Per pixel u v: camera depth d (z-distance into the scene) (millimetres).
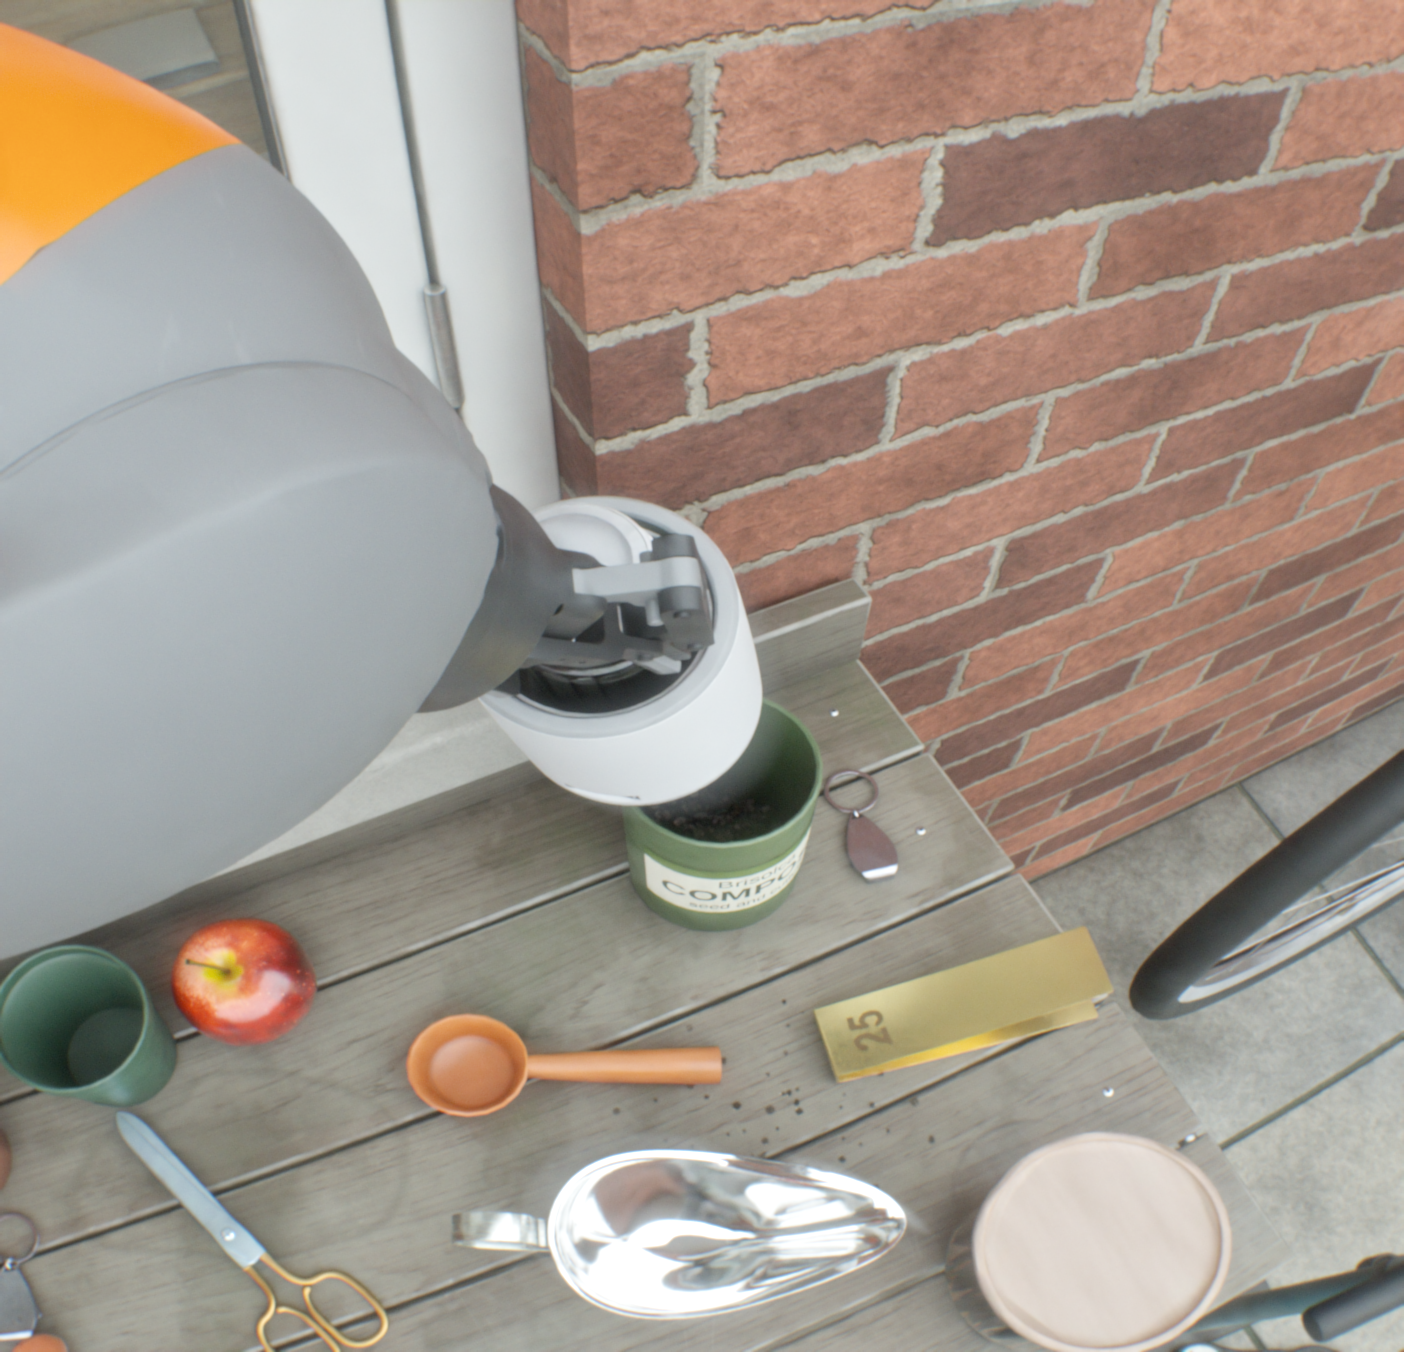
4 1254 660
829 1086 734
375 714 196
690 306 591
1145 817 1743
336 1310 655
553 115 491
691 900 742
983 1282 563
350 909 792
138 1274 660
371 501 172
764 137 521
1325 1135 1522
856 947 782
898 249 615
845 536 816
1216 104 609
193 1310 650
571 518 486
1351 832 745
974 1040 747
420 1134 715
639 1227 659
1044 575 983
